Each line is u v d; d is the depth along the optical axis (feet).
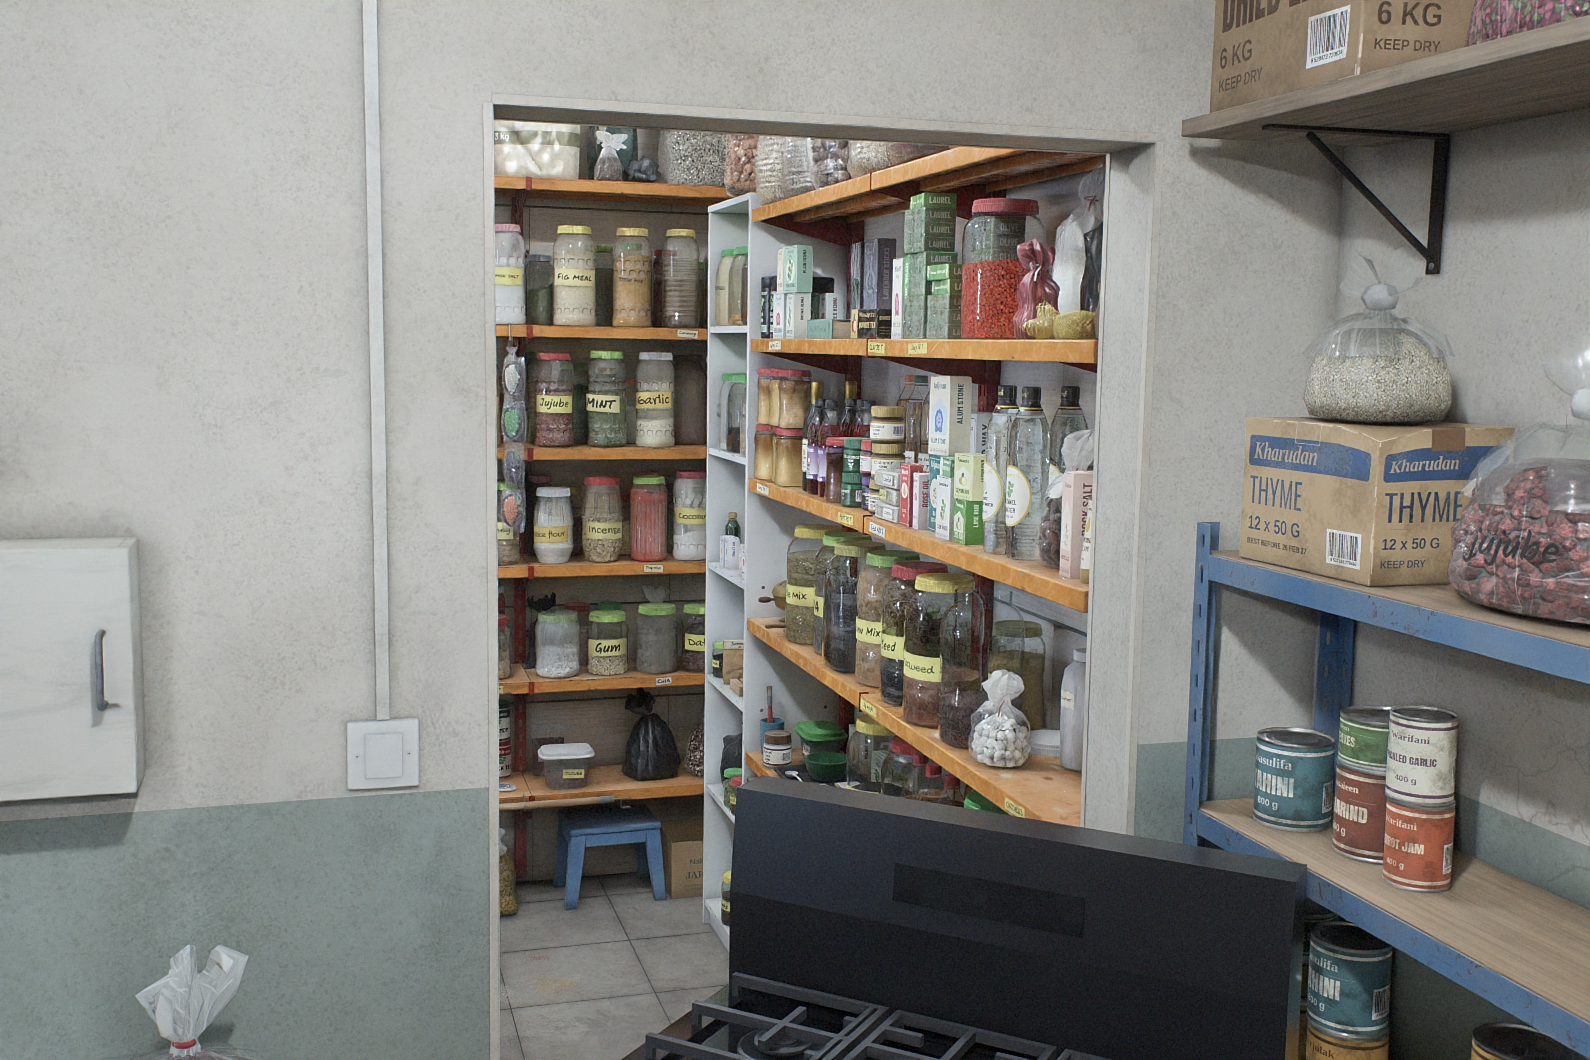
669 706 17.527
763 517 14.174
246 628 6.167
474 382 6.307
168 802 6.161
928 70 6.703
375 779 6.353
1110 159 7.458
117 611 5.720
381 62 6.062
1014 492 8.821
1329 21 5.896
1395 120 6.282
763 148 13.253
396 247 6.159
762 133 6.957
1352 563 6.185
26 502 5.887
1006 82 6.812
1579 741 6.035
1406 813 6.113
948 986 6.724
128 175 5.855
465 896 6.548
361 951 6.450
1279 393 7.393
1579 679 4.974
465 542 6.373
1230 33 6.585
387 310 6.177
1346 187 7.326
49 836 6.051
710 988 14.510
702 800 17.773
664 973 14.838
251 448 6.092
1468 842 6.630
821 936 6.994
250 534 6.129
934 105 6.730
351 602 6.271
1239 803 7.265
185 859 6.206
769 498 14.169
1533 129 6.205
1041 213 10.432
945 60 6.720
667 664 16.439
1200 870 6.211
